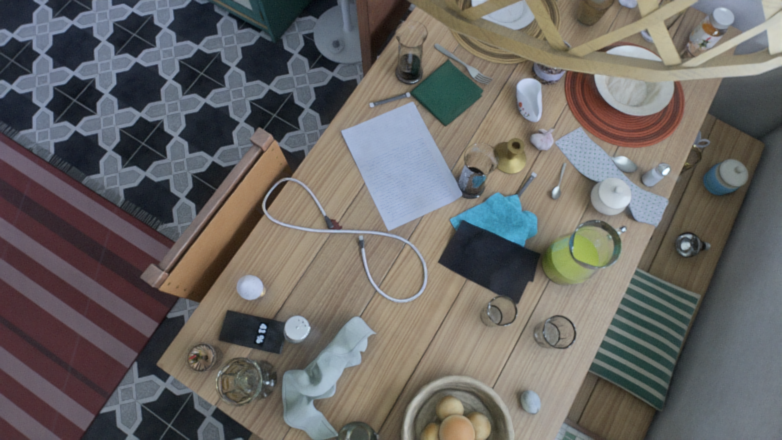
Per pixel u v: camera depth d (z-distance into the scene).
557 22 1.397
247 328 1.134
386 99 1.317
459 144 1.285
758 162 1.638
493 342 1.134
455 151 1.279
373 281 1.177
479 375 1.112
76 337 1.864
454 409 1.043
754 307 1.234
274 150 1.188
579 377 1.110
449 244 1.200
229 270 1.184
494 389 1.103
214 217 1.104
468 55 1.368
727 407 1.123
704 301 1.484
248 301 1.161
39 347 1.852
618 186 1.151
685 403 1.287
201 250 1.131
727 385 1.167
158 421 1.780
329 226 1.205
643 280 1.433
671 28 1.398
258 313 1.153
